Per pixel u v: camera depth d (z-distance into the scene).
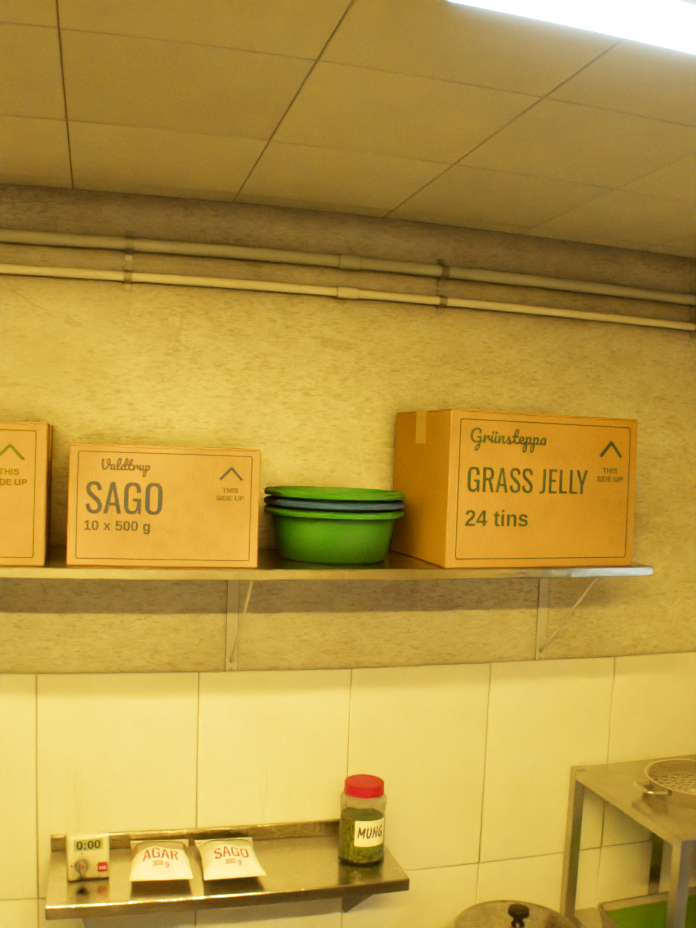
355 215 1.725
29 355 1.569
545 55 0.974
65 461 1.591
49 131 1.275
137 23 0.928
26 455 1.310
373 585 1.751
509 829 1.837
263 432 1.687
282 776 1.703
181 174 1.487
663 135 1.199
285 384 1.696
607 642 1.896
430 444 1.562
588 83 1.043
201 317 1.650
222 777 1.671
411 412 1.655
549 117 1.163
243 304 1.671
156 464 1.370
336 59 1.013
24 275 1.563
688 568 1.948
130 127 1.258
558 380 1.849
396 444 1.722
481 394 1.803
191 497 1.384
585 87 1.055
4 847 1.565
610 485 1.578
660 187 1.440
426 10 0.883
